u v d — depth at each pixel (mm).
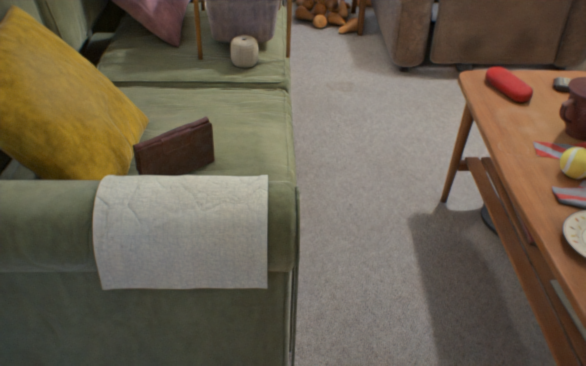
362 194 1953
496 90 1634
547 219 1201
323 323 1524
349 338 1488
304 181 2003
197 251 917
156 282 953
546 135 1455
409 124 2310
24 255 920
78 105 1158
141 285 957
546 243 1144
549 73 1724
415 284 1639
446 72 2672
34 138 1054
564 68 2674
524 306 1583
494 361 1442
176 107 1503
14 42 1137
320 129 2267
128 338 1056
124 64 1689
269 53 1767
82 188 946
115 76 1643
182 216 912
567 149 1403
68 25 1589
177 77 1643
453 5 2409
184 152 1236
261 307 1022
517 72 1725
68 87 1159
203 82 1633
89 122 1161
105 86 1285
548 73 1723
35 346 1064
